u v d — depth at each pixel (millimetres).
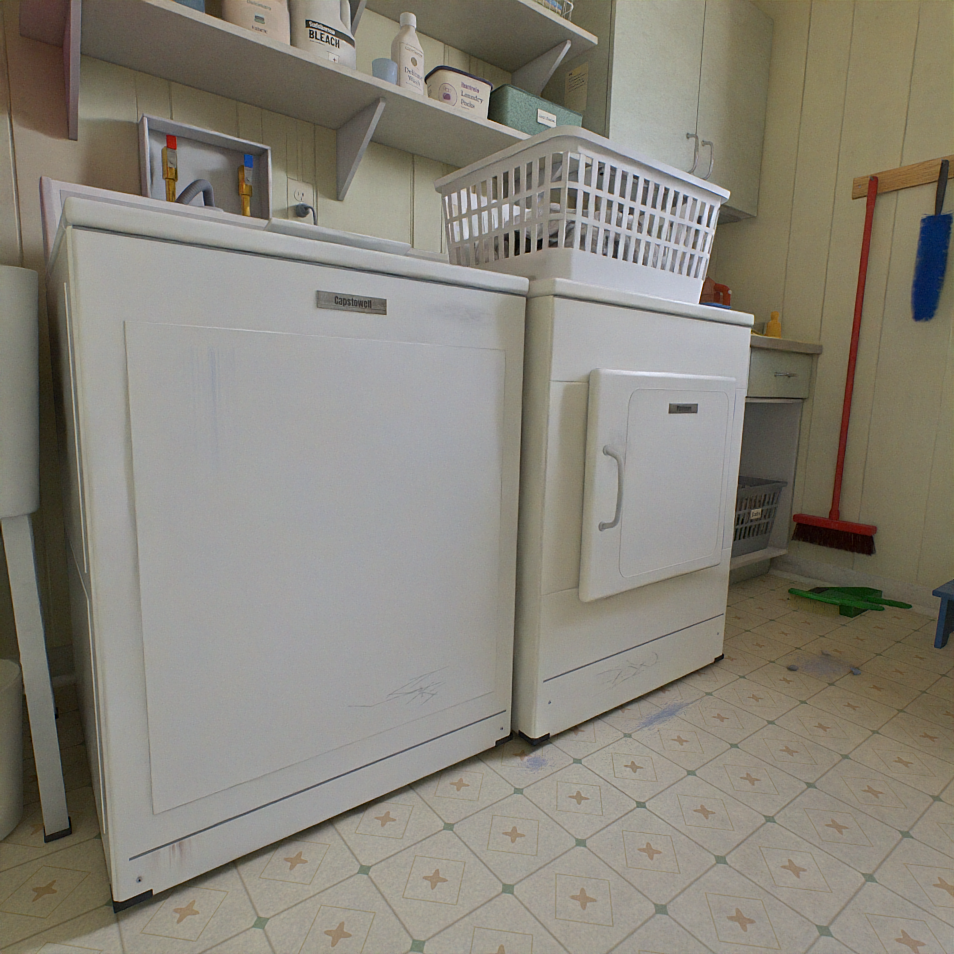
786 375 2083
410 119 1564
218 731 833
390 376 924
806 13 2208
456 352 992
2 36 1215
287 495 849
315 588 894
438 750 1084
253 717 861
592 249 1168
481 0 1605
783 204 2320
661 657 1412
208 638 808
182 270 734
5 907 812
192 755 816
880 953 778
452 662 1074
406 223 1811
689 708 1374
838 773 1150
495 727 1164
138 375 718
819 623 1914
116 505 724
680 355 1304
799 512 2350
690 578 1444
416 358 947
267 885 859
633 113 1892
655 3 1888
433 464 993
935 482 1991
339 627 927
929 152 1944
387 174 1754
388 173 1755
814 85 2203
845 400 2131
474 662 1106
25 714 1278
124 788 771
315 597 896
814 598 1999
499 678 1154
